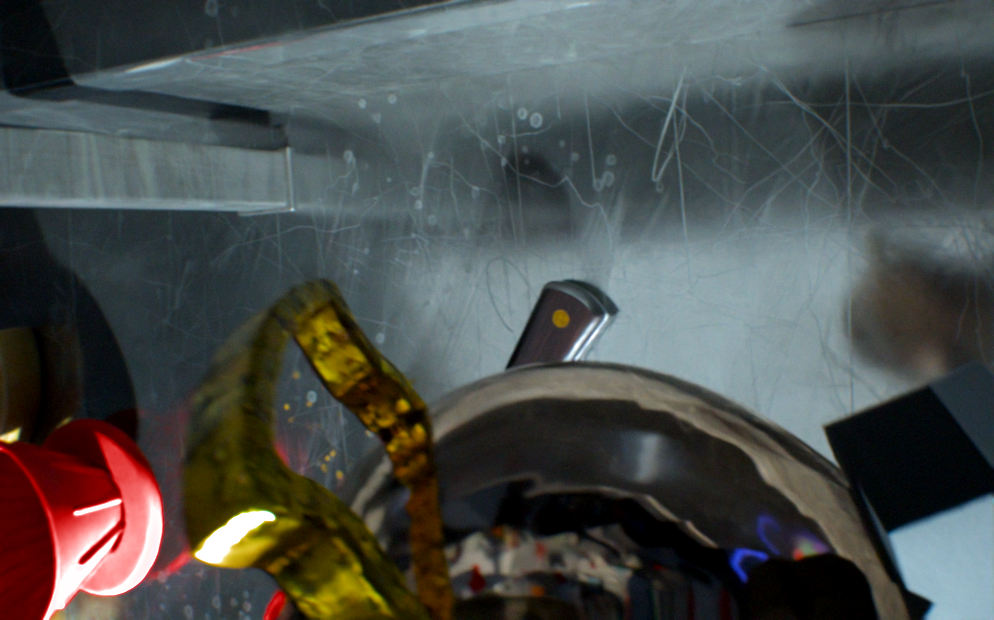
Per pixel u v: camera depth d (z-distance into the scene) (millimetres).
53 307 620
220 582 573
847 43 397
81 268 606
